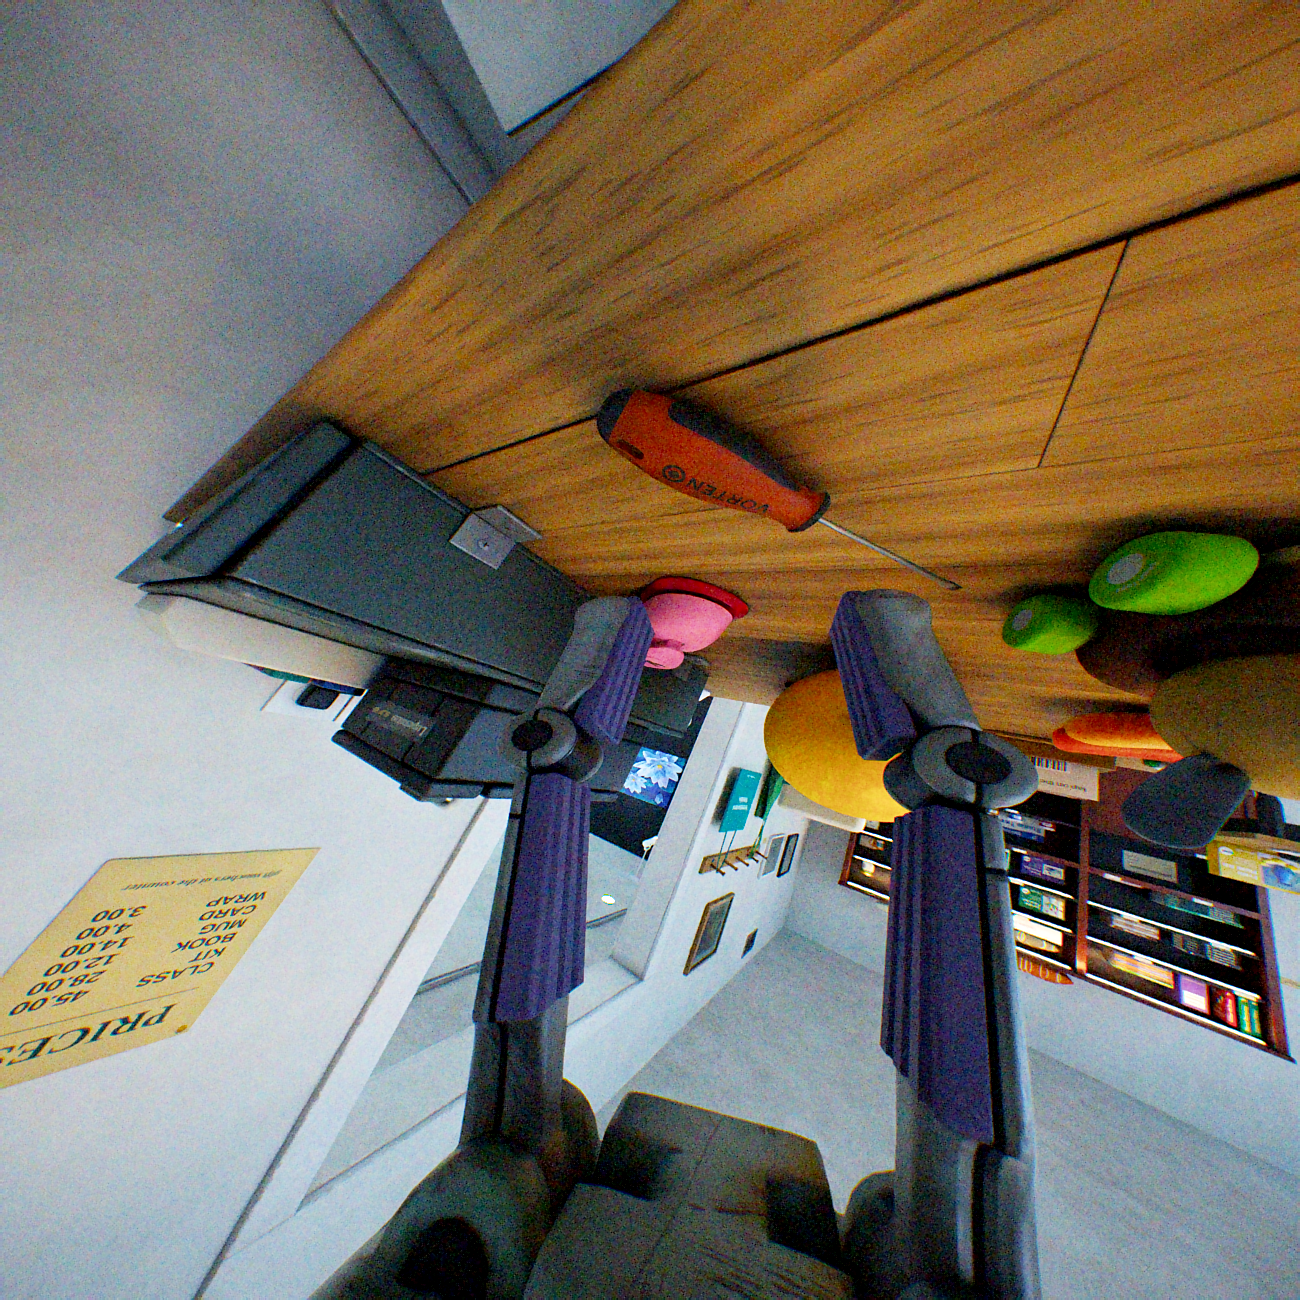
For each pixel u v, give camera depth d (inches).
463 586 8.60
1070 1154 70.80
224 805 20.14
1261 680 3.77
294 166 18.71
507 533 9.01
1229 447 3.47
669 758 196.37
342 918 25.35
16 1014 16.09
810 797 10.26
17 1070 16.33
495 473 6.91
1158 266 2.55
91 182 14.69
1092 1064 98.78
